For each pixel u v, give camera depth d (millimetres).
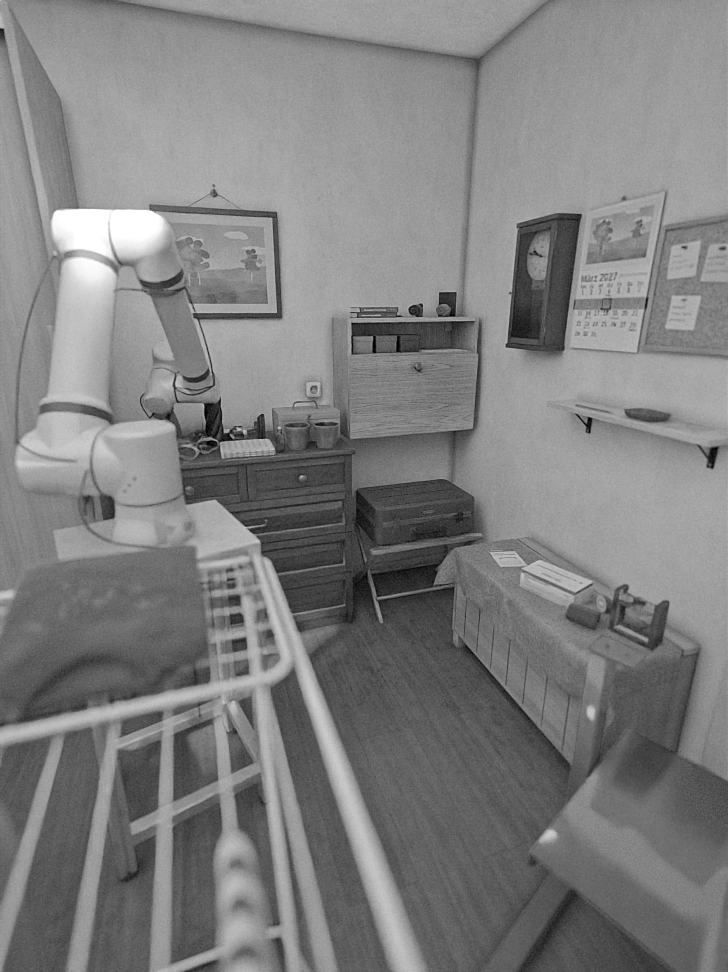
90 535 1329
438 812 1521
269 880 1347
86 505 1752
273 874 1361
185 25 1922
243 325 2285
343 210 2272
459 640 2228
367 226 2323
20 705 620
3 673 644
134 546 1172
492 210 2267
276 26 1997
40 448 1188
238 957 395
